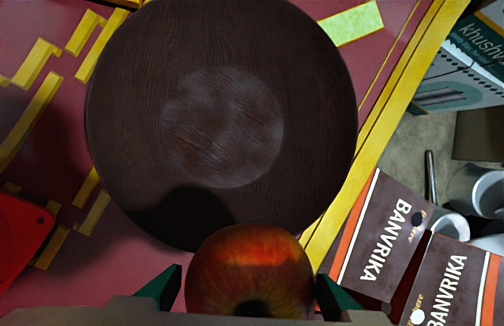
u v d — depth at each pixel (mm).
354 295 629
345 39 243
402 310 507
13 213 206
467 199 969
